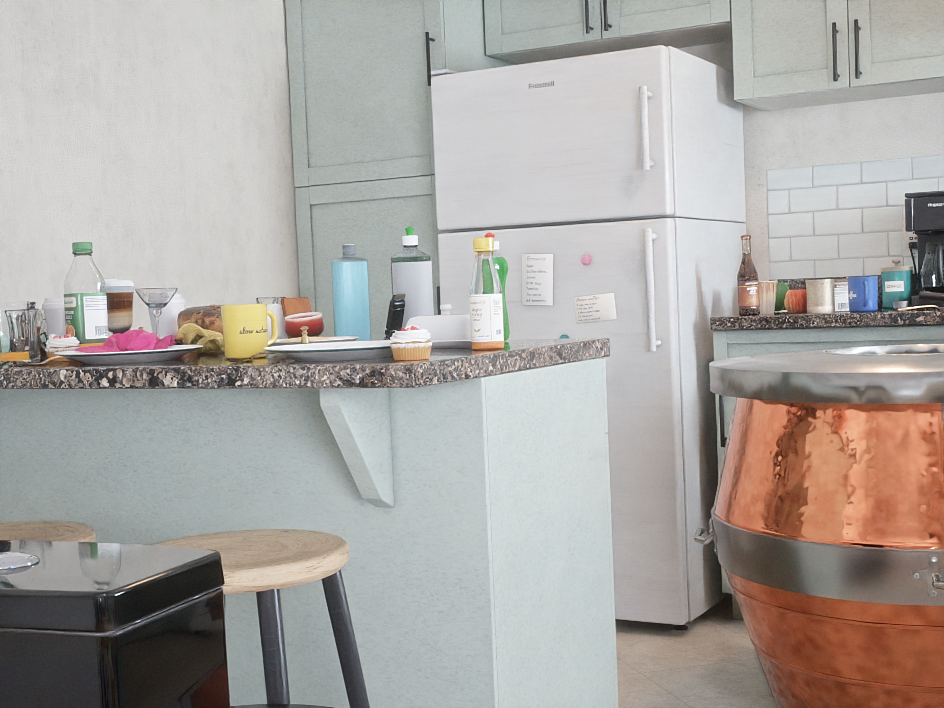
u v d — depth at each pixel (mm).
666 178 3675
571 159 3808
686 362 3784
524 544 2275
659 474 3738
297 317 2820
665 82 3666
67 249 3599
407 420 2222
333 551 1940
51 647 1107
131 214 3816
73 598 1095
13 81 3445
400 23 4251
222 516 2429
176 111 3991
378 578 2270
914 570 2523
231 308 2346
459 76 3968
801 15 3909
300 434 2332
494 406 2185
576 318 3829
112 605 1091
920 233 3765
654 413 3734
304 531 2115
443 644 2215
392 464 2242
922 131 4073
